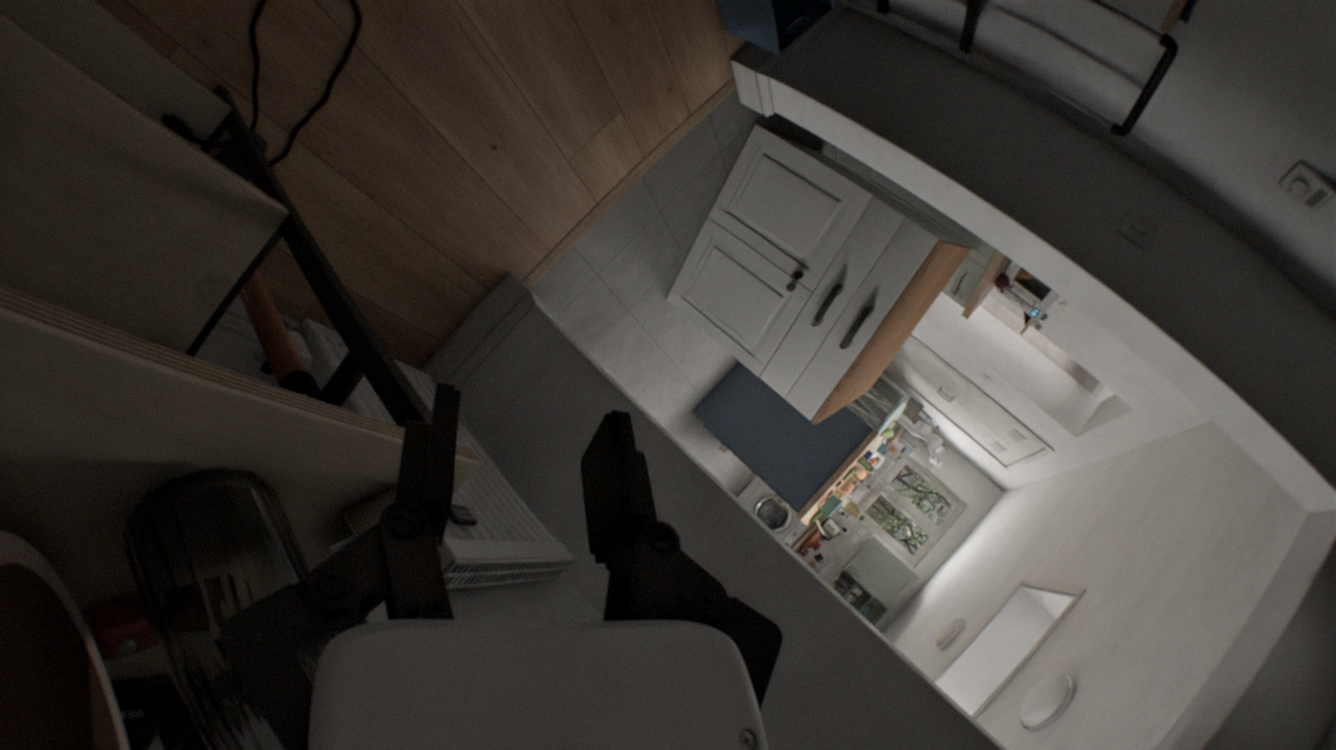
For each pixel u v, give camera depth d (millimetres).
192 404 188
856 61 1429
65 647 141
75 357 138
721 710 116
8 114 237
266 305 613
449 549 722
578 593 1195
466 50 961
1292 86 690
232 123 608
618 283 1904
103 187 333
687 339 2606
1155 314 1061
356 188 991
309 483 270
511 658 105
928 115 1329
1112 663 1744
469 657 101
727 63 1515
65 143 287
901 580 5818
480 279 1423
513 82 1090
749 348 2039
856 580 5948
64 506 158
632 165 1548
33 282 320
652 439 1273
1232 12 691
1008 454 5065
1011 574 3654
